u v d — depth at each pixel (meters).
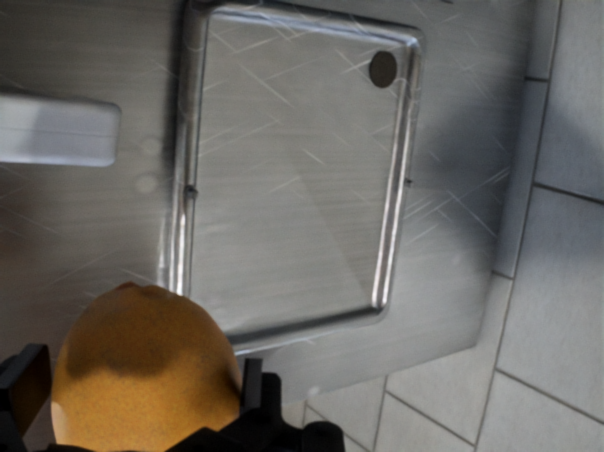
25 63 0.311
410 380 0.753
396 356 0.574
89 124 0.265
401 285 0.549
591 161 0.545
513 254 0.623
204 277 0.416
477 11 0.513
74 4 0.318
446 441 0.714
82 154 0.267
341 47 0.431
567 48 0.550
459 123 0.537
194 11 0.347
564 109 0.561
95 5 0.325
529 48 0.583
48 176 0.337
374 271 0.516
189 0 0.352
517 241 0.618
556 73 0.563
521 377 0.626
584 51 0.537
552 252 0.586
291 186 0.439
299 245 0.459
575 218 0.564
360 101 0.455
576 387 0.575
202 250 0.409
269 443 0.183
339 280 0.494
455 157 0.546
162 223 0.390
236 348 0.434
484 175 0.580
